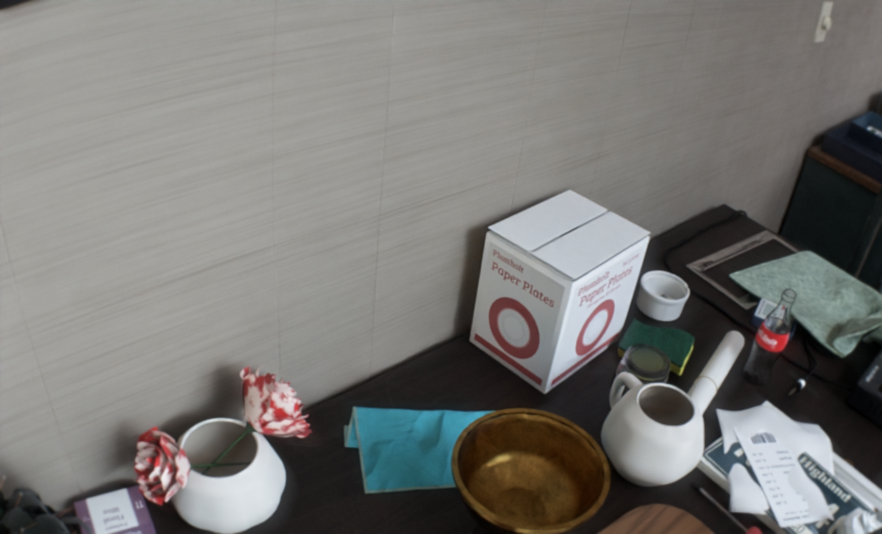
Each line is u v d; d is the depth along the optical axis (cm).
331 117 81.2
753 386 113.6
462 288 114.8
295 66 74.5
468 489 80.1
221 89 69.9
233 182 76.5
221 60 68.2
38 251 63.8
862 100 223.9
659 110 129.3
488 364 112.2
